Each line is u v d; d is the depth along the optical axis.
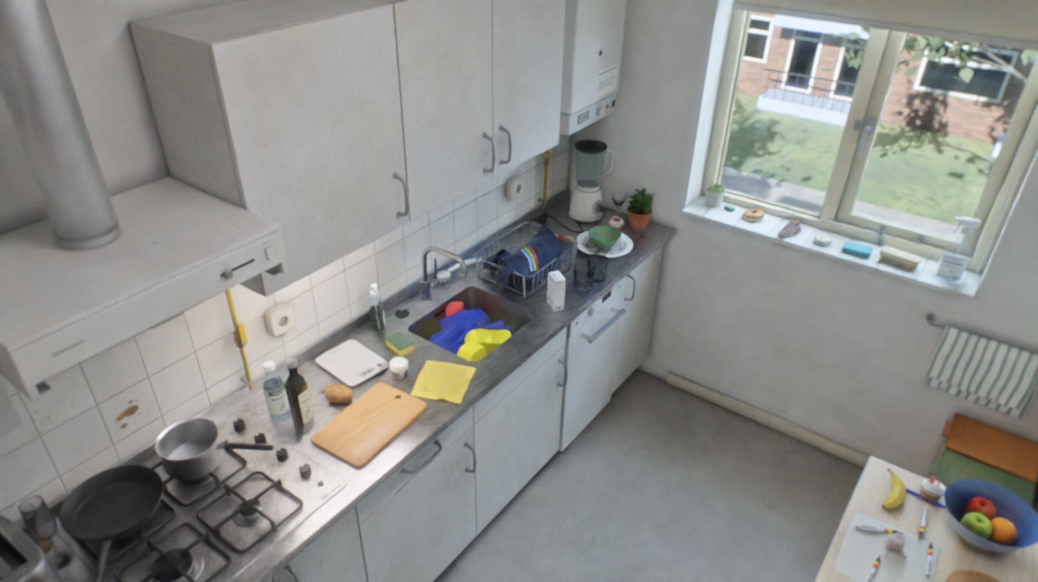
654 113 3.204
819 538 3.001
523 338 2.658
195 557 1.840
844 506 3.145
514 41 2.364
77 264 1.509
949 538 2.100
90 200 1.523
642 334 3.647
